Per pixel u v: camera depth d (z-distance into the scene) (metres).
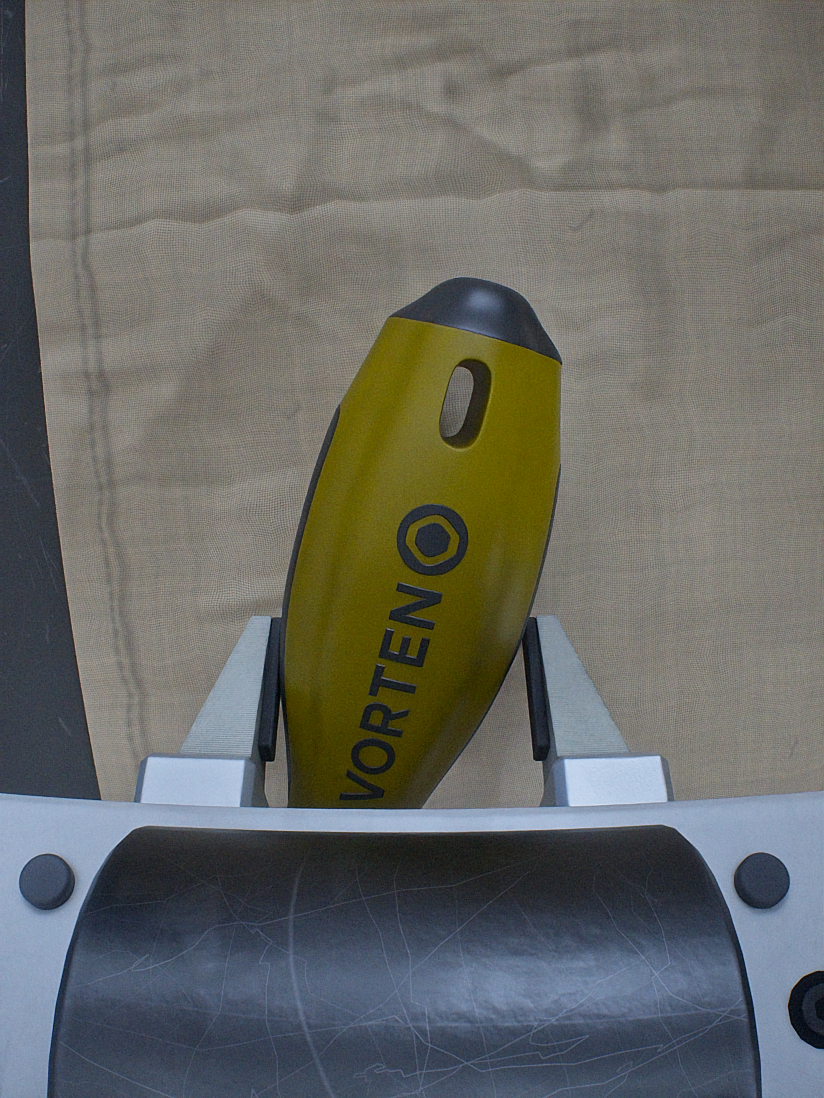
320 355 0.148
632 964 0.061
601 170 0.141
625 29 0.138
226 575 0.154
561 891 0.068
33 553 0.155
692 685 0.157
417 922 0.065
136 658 0.157
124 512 0.152
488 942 0.064
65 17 0.138
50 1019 0.075
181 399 0.149
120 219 0.143
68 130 0.141
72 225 0.143
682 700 0.157
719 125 0.141
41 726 0.160
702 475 0.151
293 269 0.145
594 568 0.153
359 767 0.125
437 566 0.116
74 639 0.156
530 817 0.091
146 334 0.147
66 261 0.144
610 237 0.143
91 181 0.142
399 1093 0.055
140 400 0.149
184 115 0.141
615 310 0.146
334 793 0.128
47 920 0.082
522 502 0.120
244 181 0.142
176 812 0.091
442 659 0.119
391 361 0.121
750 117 0.140
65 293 0.146
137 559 0.154
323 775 0.128
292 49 0.139
